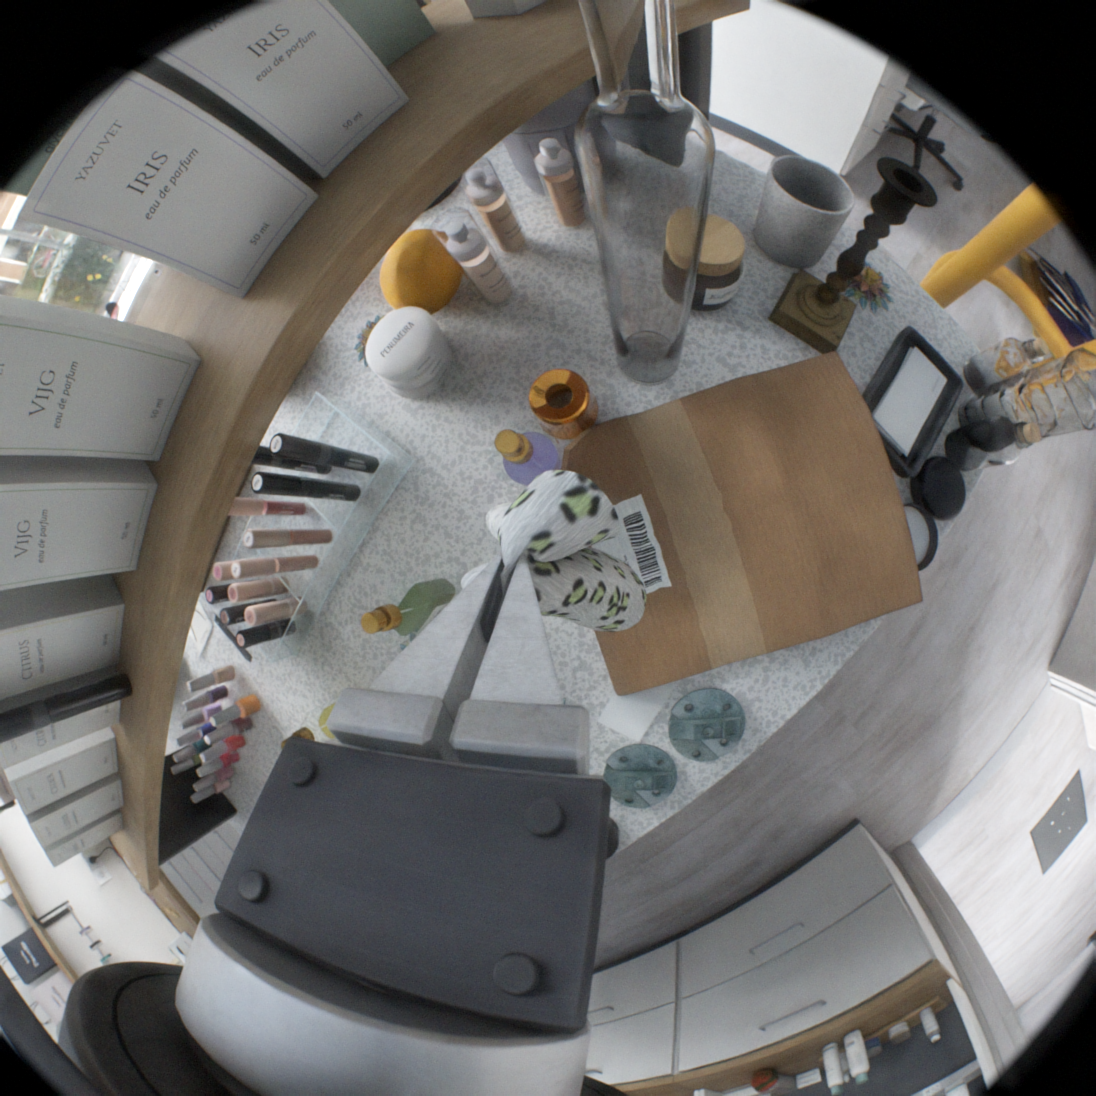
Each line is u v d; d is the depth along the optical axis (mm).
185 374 136
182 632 193
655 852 1317
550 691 84
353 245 112
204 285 133
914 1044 332
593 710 347
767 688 301
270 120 61
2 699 120
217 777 497
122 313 1129
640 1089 679
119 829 308
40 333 58
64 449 101
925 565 226
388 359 291
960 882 917
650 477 292
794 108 421
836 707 1057
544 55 65
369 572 386
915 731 970
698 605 301
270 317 123
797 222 167
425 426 344
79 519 124
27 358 59
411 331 281
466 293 309
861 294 205
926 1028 319
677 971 1107
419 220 303
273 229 107
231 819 577
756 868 1215
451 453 342
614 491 294
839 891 848
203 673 510
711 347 265
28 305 50
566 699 352
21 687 129
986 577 808
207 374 138
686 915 1330
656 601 307
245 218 92
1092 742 557
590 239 269
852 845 944
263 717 478
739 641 294
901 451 226
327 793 65
